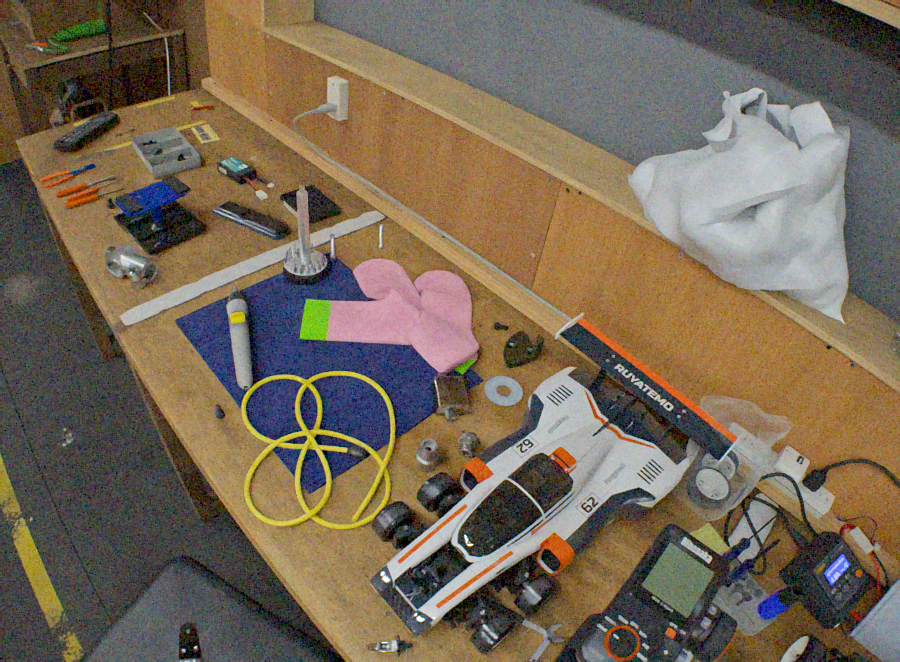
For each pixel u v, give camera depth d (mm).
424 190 1110
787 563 680
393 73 1091
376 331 913
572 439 691
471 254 1072
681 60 766
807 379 690
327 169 1279
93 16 1897
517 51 970
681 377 849
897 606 587
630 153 903
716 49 721
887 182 627
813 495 715
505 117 983
